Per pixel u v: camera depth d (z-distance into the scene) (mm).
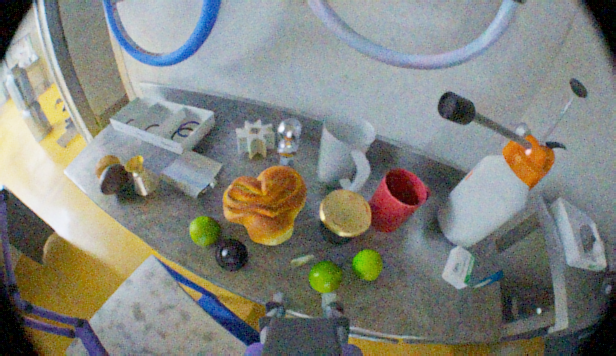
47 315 112
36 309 93
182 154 408
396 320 277
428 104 423
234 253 279
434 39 316
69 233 855
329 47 402
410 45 344
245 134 436
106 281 779
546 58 215
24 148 1132
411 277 328
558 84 231
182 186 357
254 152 460
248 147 431
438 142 483
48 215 853
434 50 333
